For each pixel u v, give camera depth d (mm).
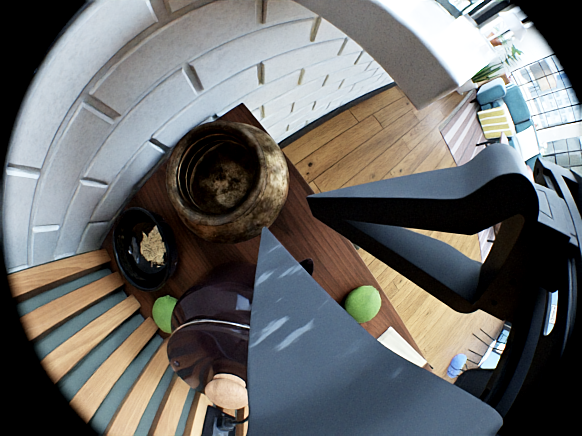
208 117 270
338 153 874
